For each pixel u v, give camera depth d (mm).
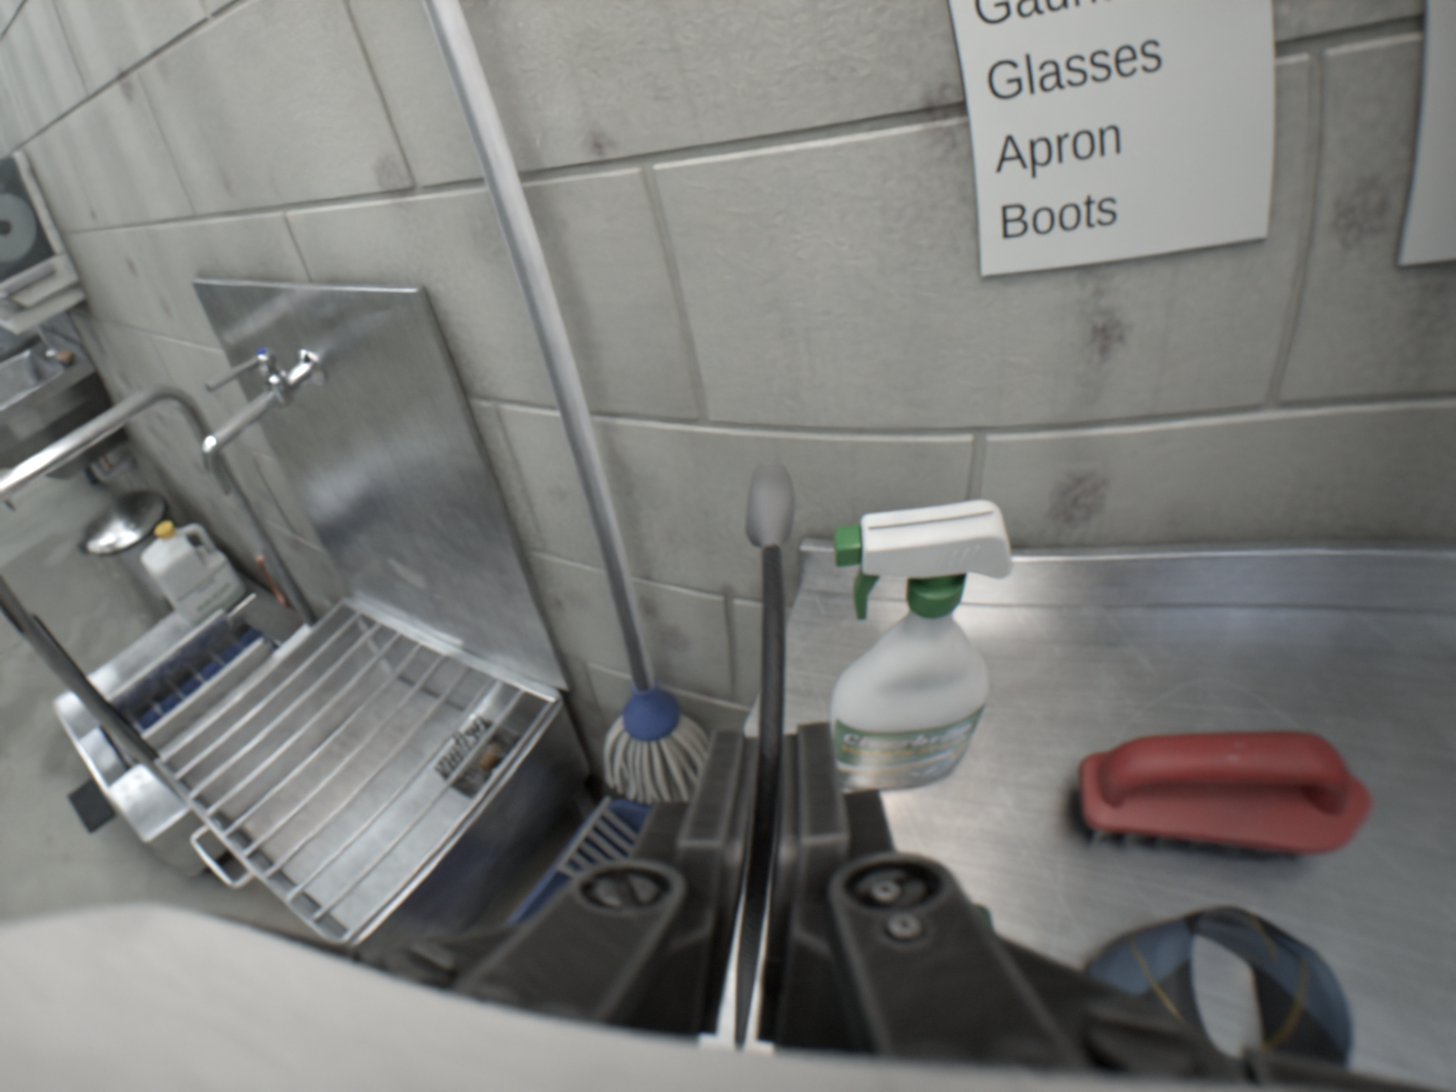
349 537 988
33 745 1289
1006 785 169
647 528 551
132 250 1180
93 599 1952
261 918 739
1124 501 221
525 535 685
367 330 718
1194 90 167
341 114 639
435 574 842
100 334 1602
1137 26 186
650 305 473
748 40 359
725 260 417
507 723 881
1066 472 257
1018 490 286
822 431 401
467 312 618
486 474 670
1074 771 144
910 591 215
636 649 522
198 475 1499
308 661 947
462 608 832
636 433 524
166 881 844
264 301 859
